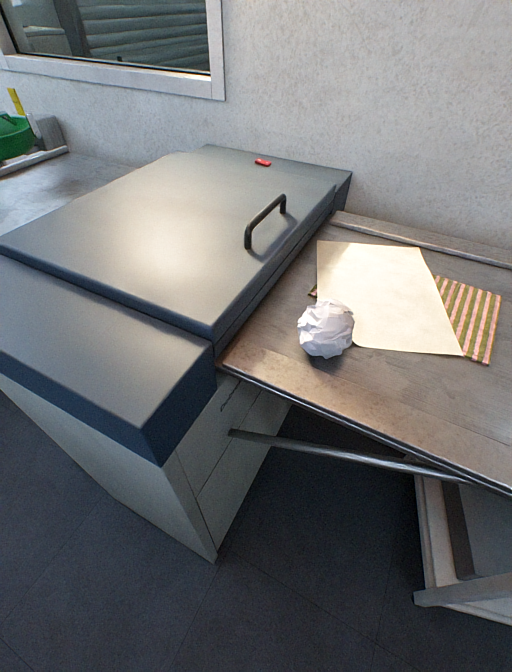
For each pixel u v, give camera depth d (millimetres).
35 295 463
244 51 752
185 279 459
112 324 425
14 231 543
